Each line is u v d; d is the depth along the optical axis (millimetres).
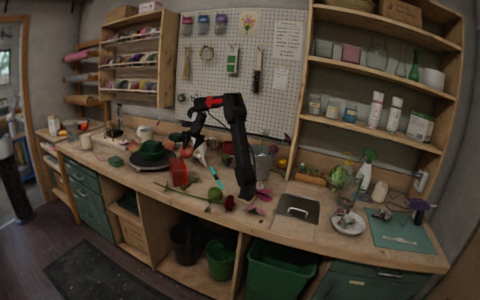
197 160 1296
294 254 1239
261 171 1104
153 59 1326
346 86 1077
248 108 1330
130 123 1794
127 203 1430
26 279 943
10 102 2118
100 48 1454
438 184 995
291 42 1093
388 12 680
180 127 1589
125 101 1771
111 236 1444
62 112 1905
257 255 1240
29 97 1443
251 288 1064
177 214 1541
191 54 1347
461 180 798
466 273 531
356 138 1148
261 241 1260
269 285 998
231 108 845
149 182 1001
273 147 984
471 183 693
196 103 1023
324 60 875
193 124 1071
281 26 1078
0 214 1401
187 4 1259
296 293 952
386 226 789
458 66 590
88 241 1560
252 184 924
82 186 1385
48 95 1667
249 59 1220
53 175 1928
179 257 1382
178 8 1292
